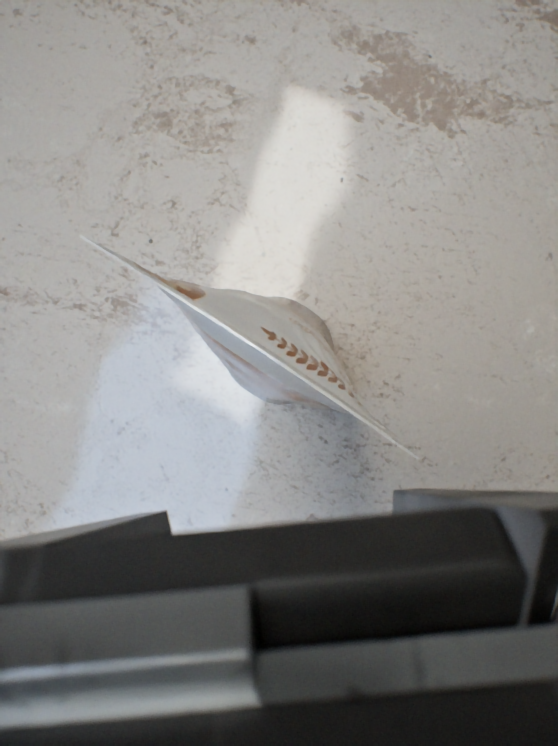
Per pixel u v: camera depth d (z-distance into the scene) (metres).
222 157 0.344
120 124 0.346
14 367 0.352
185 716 0.050
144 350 0.349
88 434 0.351
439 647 0.054
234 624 0.052
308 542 0.058
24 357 0.352
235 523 0.349
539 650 0.053
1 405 0.353
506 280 0.339
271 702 0.051
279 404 0.346
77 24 0.346
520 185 0.337
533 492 0.098
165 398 0.349
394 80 0.339
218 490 0.349
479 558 0.055
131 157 0.346
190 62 0.344
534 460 0.340
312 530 0.060
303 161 0.342
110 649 0.051
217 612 0.053
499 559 0.055
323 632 0.059
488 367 0.340
